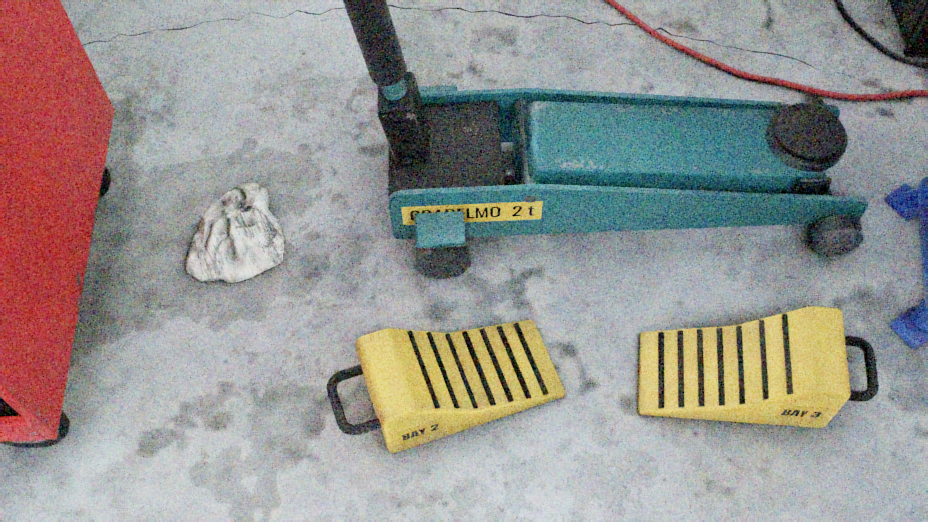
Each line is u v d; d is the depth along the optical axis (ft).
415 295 4.028
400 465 3.654
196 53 4.735
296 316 3.984
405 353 3.544
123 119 4.530
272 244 4.119
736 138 3.970
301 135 4.464
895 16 4.744
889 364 3.836
